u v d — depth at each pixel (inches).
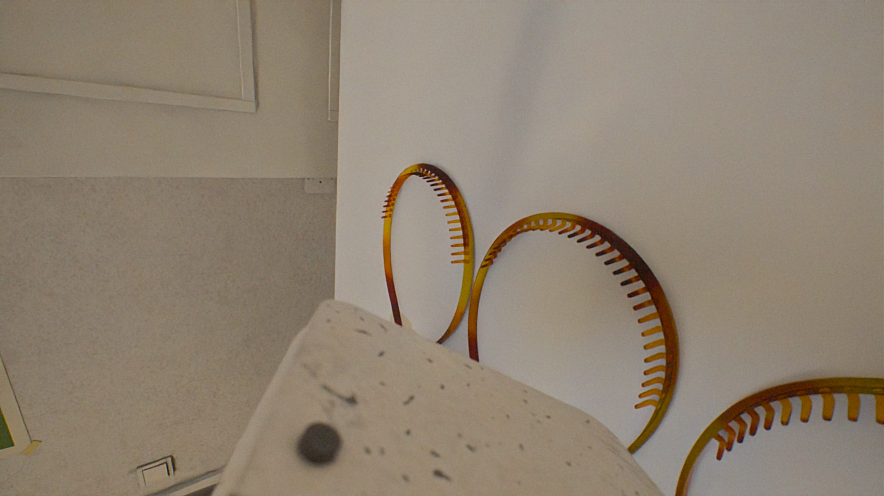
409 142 11.24
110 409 38.57
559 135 6.92
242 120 15.55
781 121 4.41
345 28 14.05
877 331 3.98
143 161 14.16
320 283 47.52
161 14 12.95
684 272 5.45
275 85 15.78
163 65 13.47
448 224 10.09
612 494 2.50
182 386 42.08
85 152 13.13
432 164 10.38
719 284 5.11
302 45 15.81
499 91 8.02
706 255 5.20
